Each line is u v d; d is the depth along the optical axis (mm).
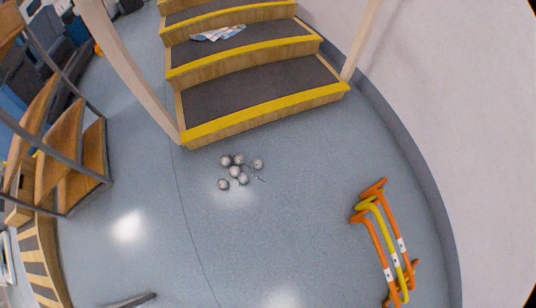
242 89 707
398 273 350
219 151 700
